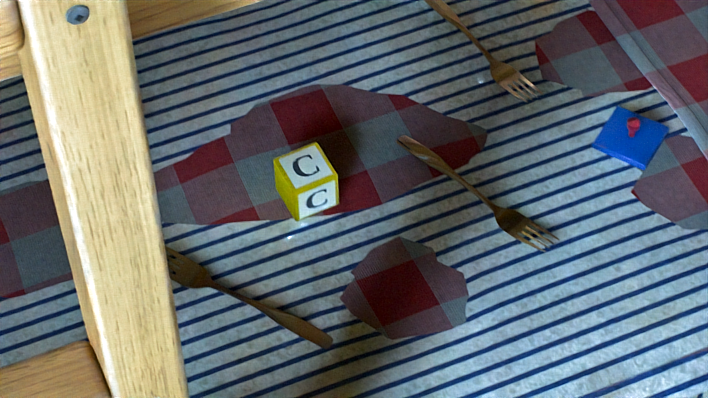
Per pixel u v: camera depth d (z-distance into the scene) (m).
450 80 1.521
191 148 1.473
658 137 1.464
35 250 1.404
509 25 1.563
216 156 1.467
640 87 1.515
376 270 1.389
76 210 0.652
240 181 1.449
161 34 1.553
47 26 0.566
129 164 0.643
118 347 0.741
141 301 0.720
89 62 0.589
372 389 1.310
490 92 1.512
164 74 1.524
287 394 1.307
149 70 1.526
